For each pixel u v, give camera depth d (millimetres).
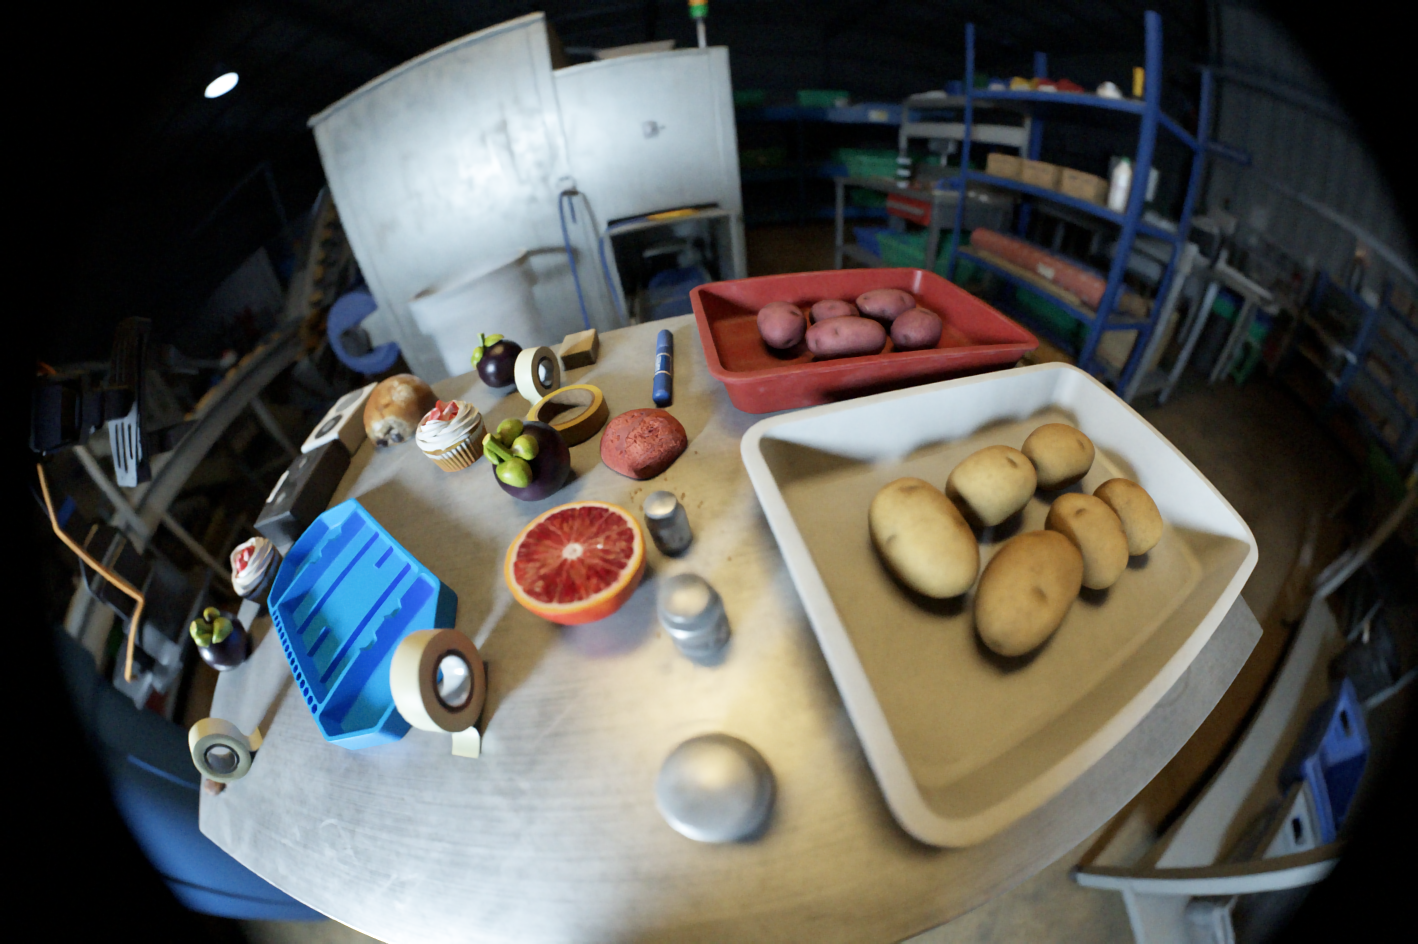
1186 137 449
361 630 189
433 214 995
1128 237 740
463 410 296
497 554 238
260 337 3830
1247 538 128
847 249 2580
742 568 222
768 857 115
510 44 654
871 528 204
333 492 302
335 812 98
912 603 193
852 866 109
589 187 1131
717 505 257
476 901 87
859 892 99
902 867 105
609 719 163
